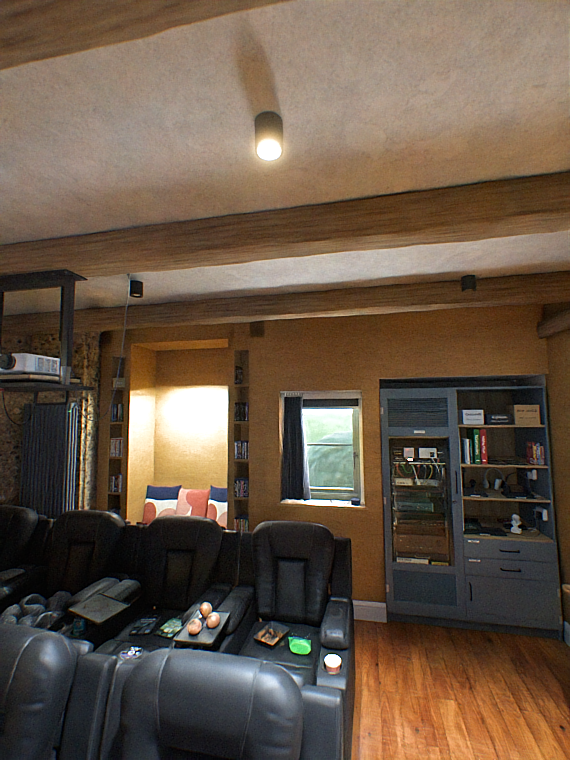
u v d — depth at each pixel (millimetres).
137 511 4026
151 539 2776
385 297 2700
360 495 3560
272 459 3569
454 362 3290
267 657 2141
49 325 3312
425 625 3169
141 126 1191
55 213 1705
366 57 965
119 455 3942
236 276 2523
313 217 1631
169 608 2808
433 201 1523
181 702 1123
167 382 4407
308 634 2357
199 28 888
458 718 2213
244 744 1068
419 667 2653
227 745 1077
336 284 2702
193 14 693
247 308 2924
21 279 2025
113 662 1381
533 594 2989
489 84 1048
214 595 2441
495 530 3228
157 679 1165
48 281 2059
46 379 1885
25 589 2725
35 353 4030
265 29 891
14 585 2650
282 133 1165
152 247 1790
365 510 3348
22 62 790
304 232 1635
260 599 2487
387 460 3308
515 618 2997
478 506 3760
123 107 1116
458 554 3124
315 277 2556
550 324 2928
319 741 1145
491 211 1471
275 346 3656
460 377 3400
